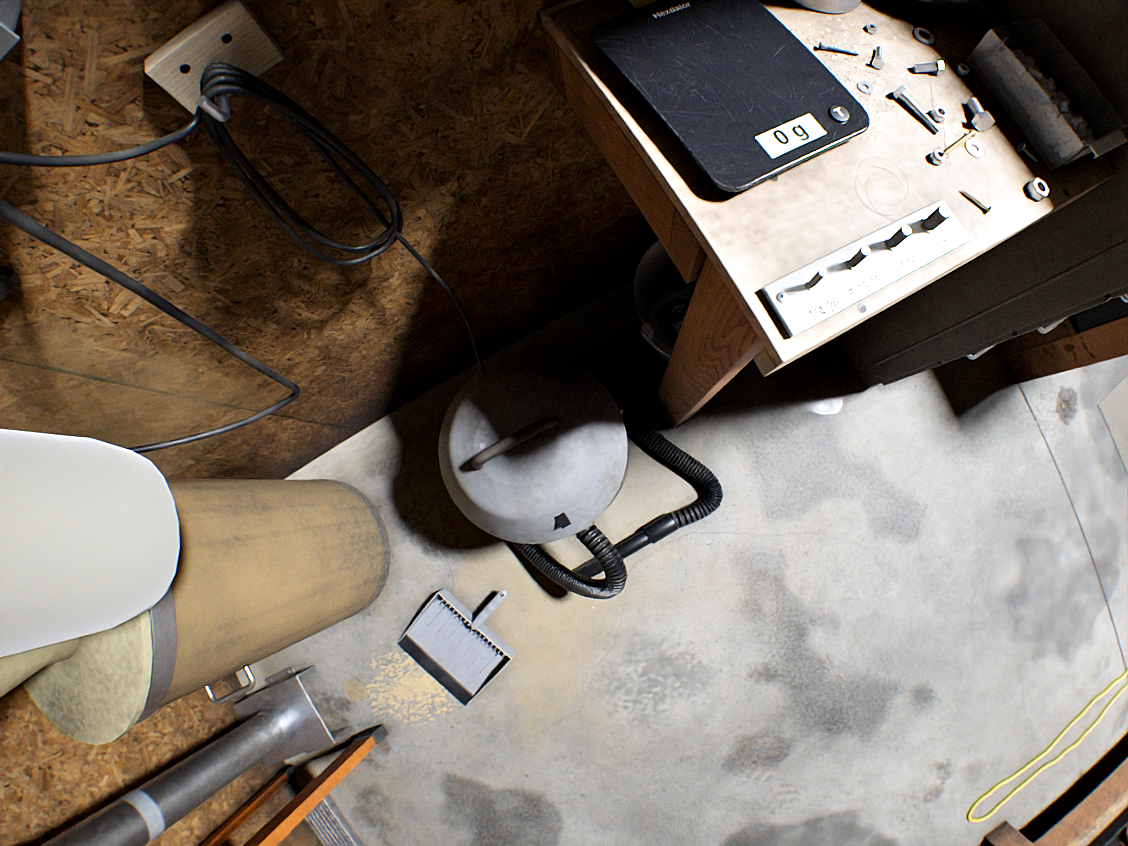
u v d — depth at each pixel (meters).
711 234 0.367
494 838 1.096
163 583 0.381
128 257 0.363
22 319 0.315
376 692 1.141
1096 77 0.345
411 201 0.569
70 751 0.576
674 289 1.230
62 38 0.170
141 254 0.373
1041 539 1.179
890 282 0.355
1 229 0.235
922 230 0.360
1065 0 0.321
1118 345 0.844
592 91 0.404
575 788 1.116
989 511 1.189
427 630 1.158
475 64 0.423
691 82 0.363
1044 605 1.158
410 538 1.186
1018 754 1.108
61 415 0.458
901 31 0.394
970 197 0.369
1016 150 0.380
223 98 0.250
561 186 0.713
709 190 0.371
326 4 0.282
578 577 1.051
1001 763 1.106
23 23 0.142
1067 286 0.530
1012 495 1.193
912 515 1.190
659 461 1.206
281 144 0.380
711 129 0.358
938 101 0.384
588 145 0.647
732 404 1.221
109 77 0.217
